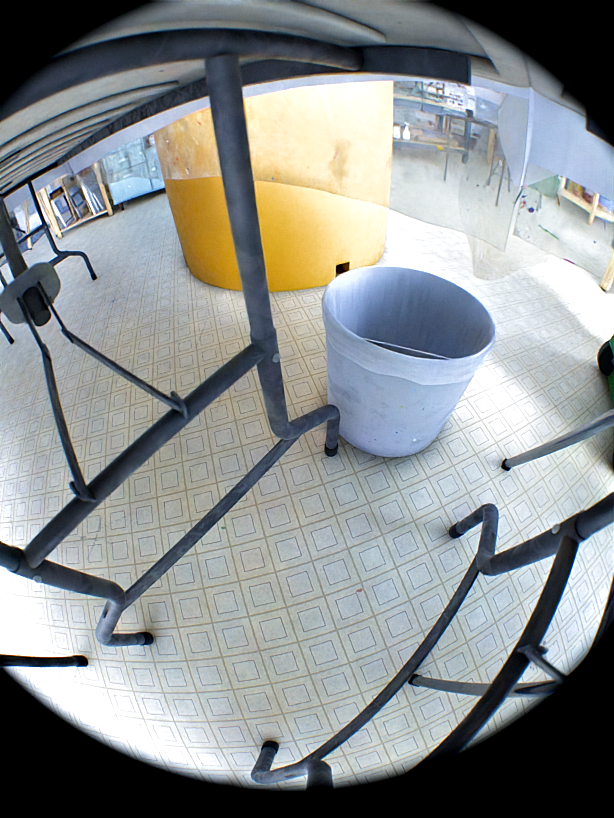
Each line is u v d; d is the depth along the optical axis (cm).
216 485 63.7
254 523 57.9
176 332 98.3
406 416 51.3
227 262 102.0
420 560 49.8
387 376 45.4
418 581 47.1
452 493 57.7
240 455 68.1
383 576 48.9
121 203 224.3
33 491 61.9
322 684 35.9
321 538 55.0
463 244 132.1
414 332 66.0
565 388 71.2
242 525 57.7
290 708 32.7
